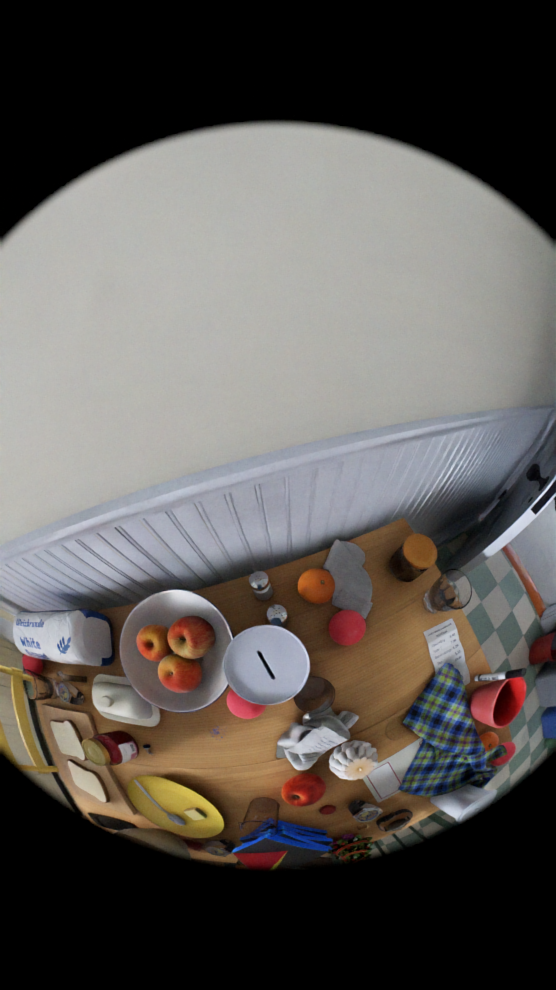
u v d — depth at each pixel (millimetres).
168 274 100
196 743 220
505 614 815
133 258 77
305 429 257
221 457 248
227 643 322
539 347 224
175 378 167
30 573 260
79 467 185
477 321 179
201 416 203
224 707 276
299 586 390
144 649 275
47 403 124
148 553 330
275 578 438
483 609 884
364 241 104
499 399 334
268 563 491
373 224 87
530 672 477
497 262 87
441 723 193
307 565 452
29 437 133
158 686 265
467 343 209
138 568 350
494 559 1068
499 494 1073
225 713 268
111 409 162
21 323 60
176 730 234
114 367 137
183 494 241
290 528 409
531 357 249
